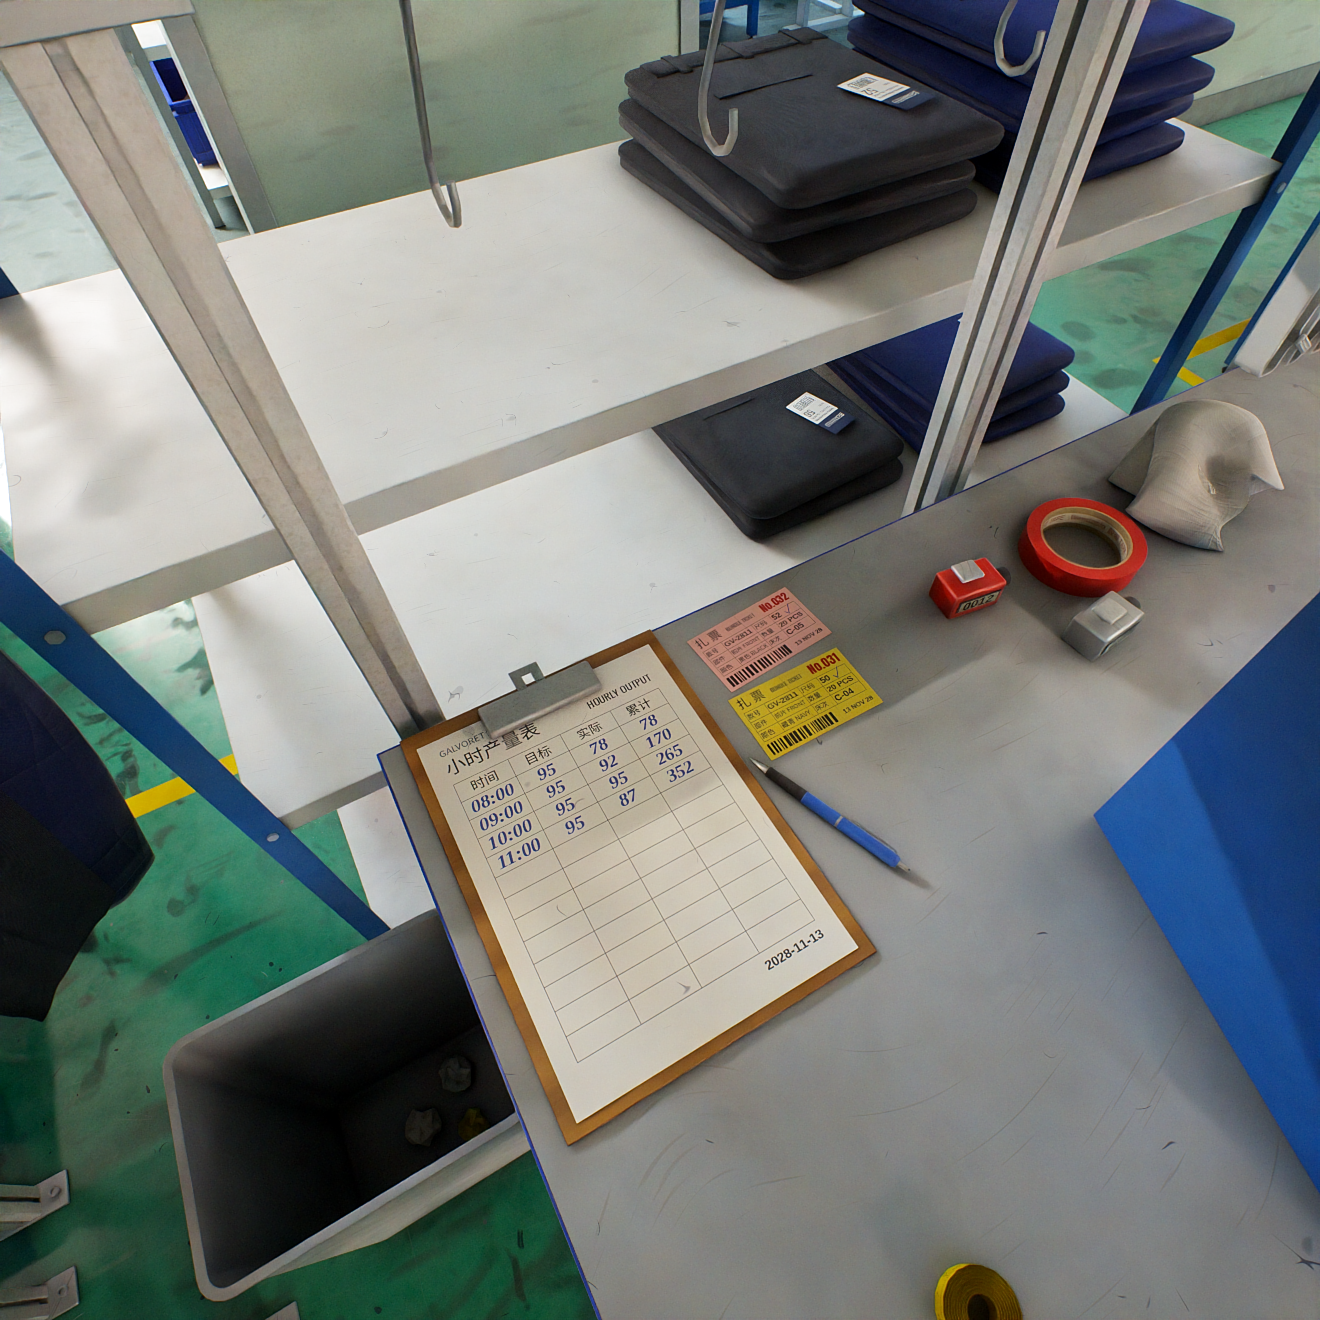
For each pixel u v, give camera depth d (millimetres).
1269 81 3144
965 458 779
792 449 1088
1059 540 737
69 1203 1120
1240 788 437
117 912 1364
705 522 1099
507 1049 492
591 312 760
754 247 787
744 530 1076
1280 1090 453
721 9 316
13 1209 1066
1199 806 470
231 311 361
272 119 1673
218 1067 912
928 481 821
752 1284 423
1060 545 733
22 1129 1175
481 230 858
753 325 741
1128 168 915
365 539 1093
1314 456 798
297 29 1589
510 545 1081
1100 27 488
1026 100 802
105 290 801
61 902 1052
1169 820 497
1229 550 725
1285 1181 445
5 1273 1075
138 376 713
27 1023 1262
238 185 1720
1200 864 479
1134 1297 417
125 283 808
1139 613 646
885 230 795
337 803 884
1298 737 395
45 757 1002
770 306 760
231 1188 835
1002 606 692
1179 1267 423
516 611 1012
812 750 612
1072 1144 457
